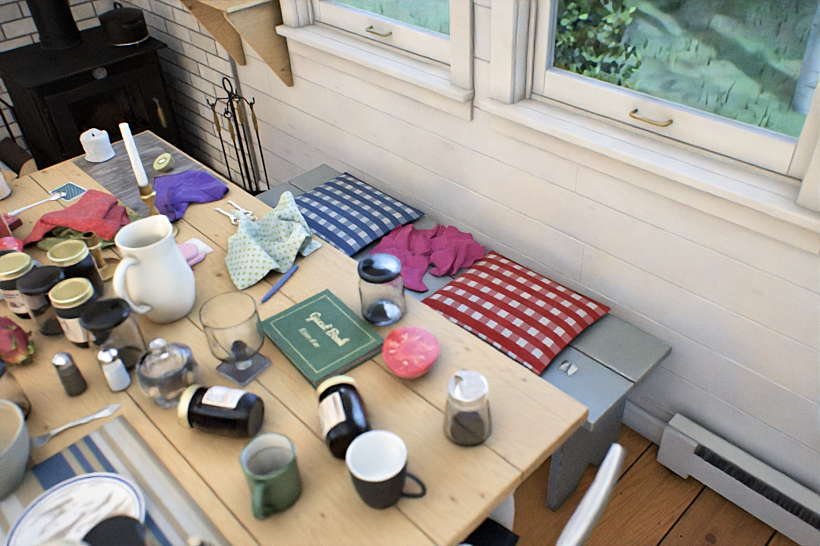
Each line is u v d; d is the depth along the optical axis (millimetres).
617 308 1912
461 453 1121
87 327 1228
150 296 1346
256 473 1079
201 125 3327
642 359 1687
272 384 1262
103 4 3379
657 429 2000
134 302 1377
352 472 995
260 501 980
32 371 1321
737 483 1778
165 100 3059
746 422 1770
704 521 1835
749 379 1700
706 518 1841
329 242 2096
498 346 1707
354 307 1419
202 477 1112
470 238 2111
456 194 2194
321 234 2125
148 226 1377
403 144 2276
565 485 1846
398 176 2380
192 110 3324
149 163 1950
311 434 1167
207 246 1614
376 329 1363
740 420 1781
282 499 1034
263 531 1029
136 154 1532
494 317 1762
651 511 1865
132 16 2863
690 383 1847
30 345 1341
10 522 1064
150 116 3042
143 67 2932
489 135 1963
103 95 3276
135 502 1059
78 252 1408
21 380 1304
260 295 1465
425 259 2015
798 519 1688
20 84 2661
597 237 1844
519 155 1914
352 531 1022
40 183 1892
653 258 1741
